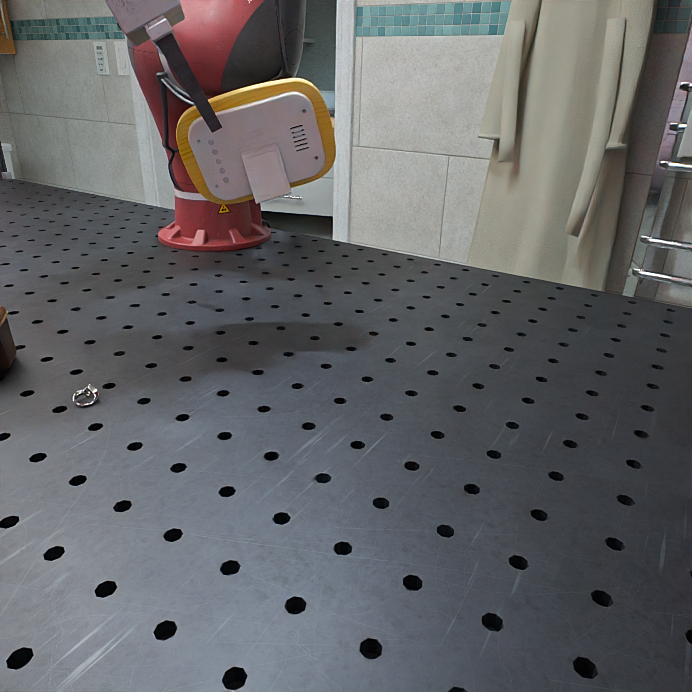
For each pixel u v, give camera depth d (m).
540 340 0.676
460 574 0.349
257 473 0.433
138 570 0.345
